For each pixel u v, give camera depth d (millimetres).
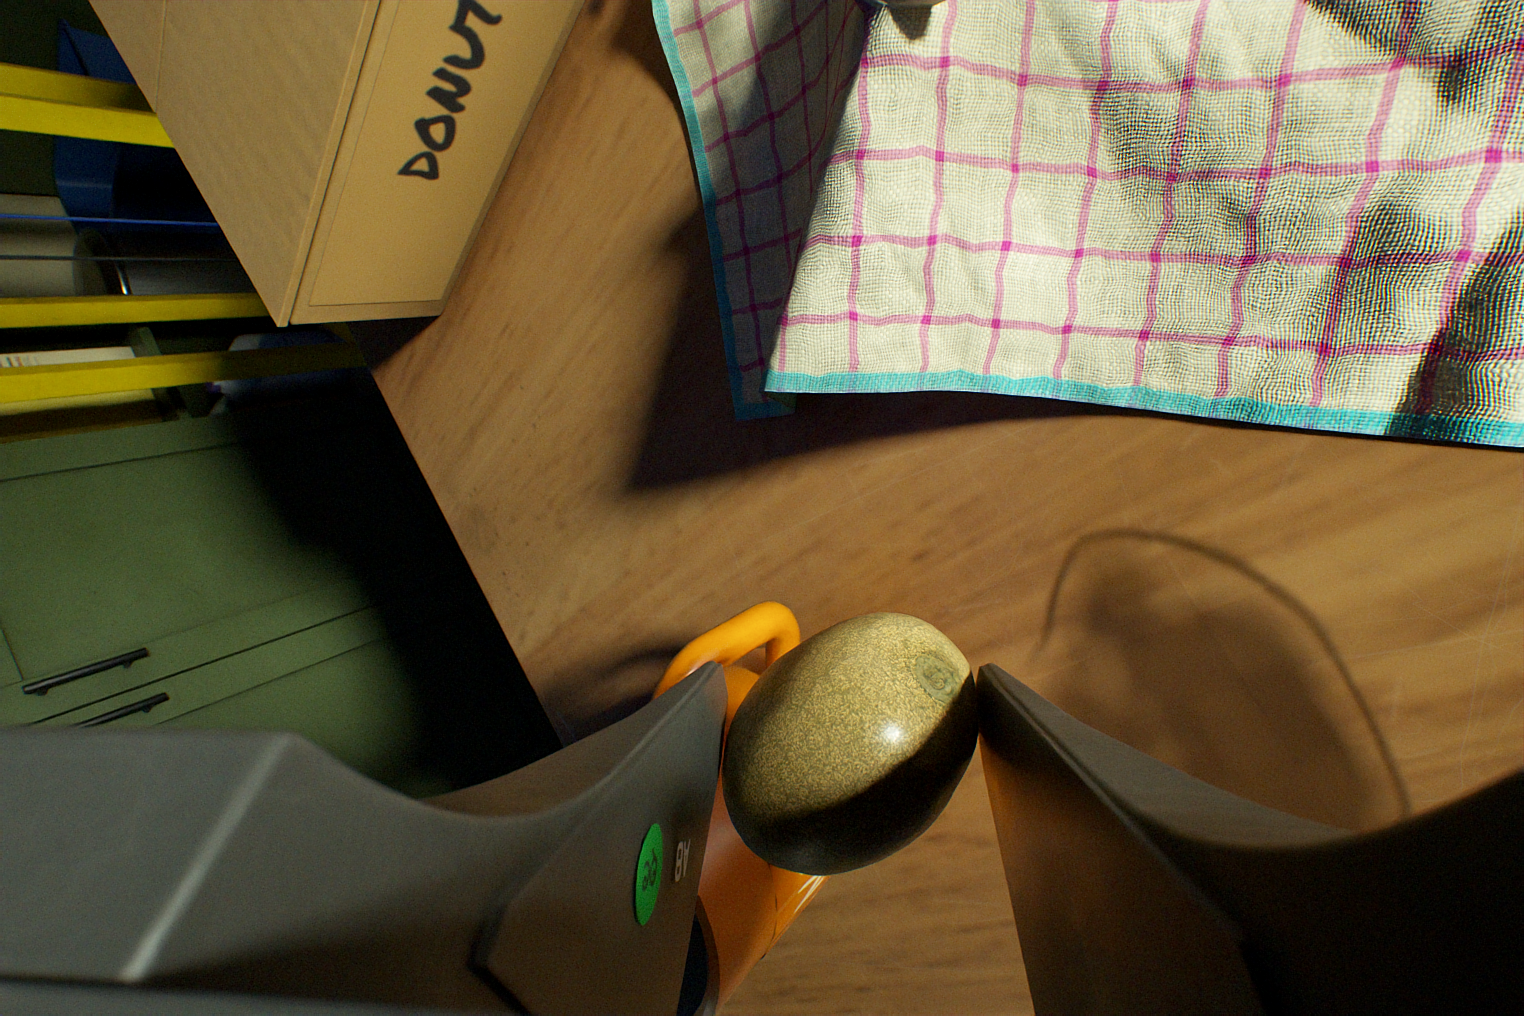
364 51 234
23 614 1094
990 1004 260
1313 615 178
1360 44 151
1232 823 67
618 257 284
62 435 1328
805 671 133
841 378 189
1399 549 166
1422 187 150
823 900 296
